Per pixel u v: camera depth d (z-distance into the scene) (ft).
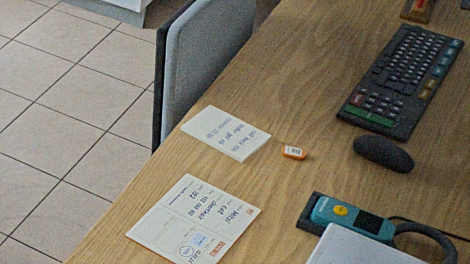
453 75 5.475
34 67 9.720
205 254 4.122
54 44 10.132
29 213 7.782
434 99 5.255
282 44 5.726
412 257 3.898
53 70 9.683
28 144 8.586
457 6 6.203
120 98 9.283
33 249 7.417
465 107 5.196
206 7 5.144
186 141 4.848
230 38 5.723
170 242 4.180
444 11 6.140
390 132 4.892
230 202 4.429
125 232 4.240
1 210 7.794
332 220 4.218
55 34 10.315
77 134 8.744
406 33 5.759
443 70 5.420
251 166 4.687
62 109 9.085
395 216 4.375
